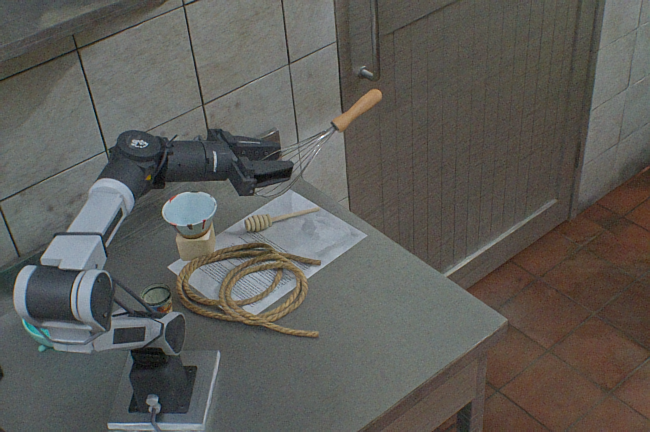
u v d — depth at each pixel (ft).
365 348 4.722
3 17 3.719
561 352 8.005
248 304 5.025
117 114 5.045
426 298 4.972
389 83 6.521
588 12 7.728
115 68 4.896
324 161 6.382
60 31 3.669
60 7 3.755
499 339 4.855
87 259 3.379
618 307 8.375
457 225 8.033
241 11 5.274
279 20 5.496
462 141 7.474
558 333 8.177
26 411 4.547
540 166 8.506
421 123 6.993
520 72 7.553
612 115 8.869
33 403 4.584
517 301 8.515
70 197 5.102
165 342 4.101
